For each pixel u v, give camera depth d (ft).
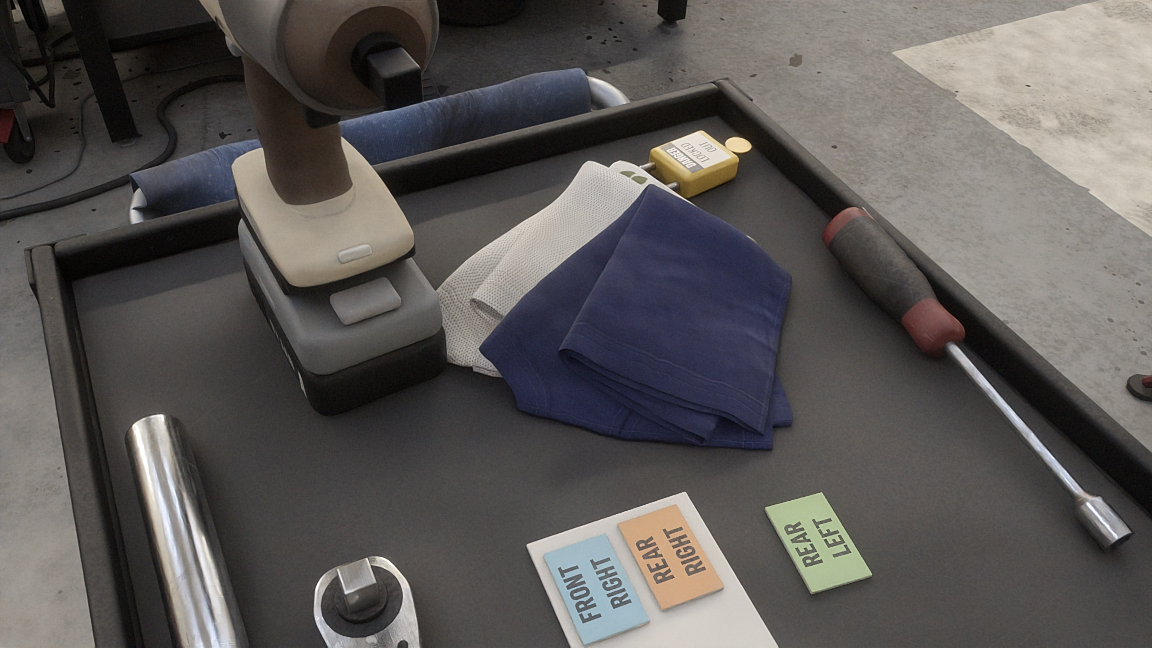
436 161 1.988
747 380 1.604
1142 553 1.440
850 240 1.798
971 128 7.396
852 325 1.767
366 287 1.508
